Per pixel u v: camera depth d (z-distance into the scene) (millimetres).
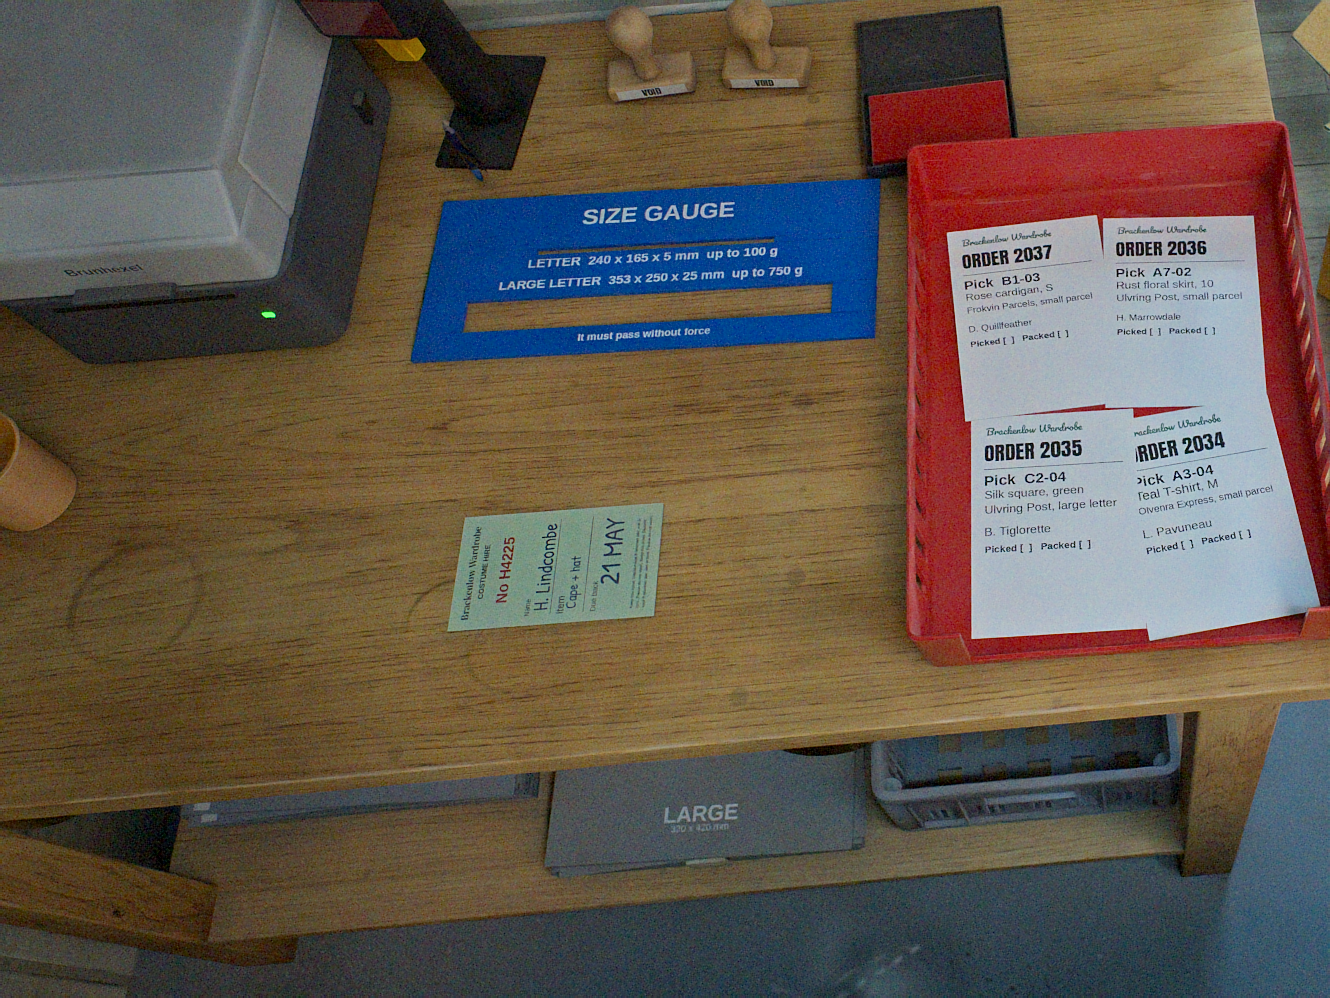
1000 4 1087
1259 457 898
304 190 912
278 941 1591
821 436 917
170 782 820
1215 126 948
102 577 880
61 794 818
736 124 1037
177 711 839
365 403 934
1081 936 1618
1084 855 1496
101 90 849
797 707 834
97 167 822
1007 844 1502
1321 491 875
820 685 840
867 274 970
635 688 841
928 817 1473
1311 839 1664
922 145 945
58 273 848
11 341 961
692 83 1041
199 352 939
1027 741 1553
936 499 891
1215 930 1619
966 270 967
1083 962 1605
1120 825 1509
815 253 979
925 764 1531
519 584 872
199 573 880
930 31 1072
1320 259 2041
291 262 889
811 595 867
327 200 938
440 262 980
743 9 989
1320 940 1612
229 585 876
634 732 829
